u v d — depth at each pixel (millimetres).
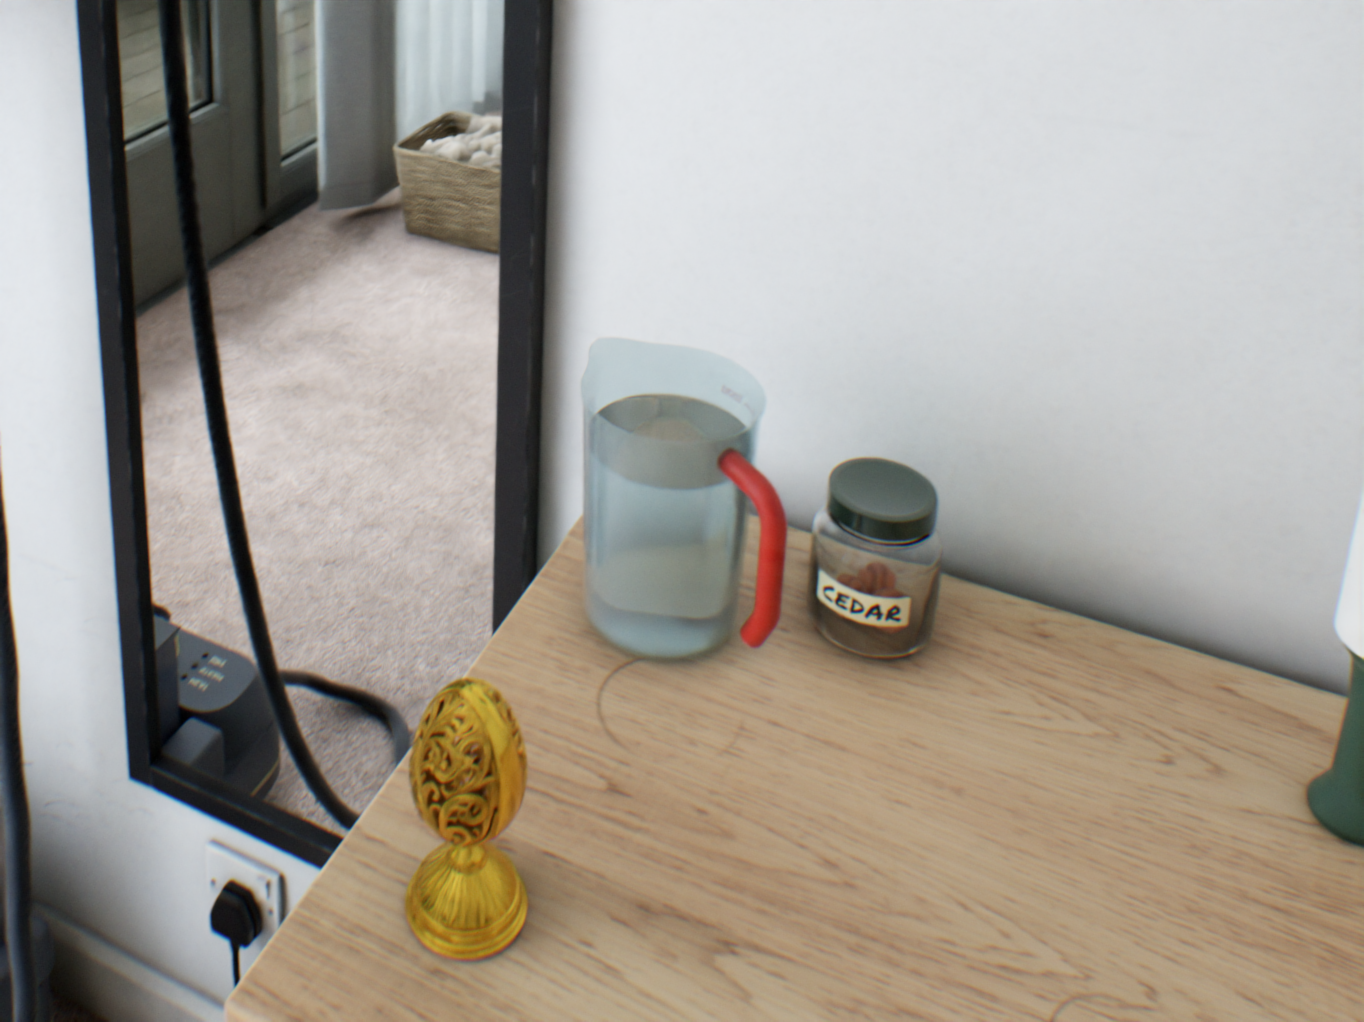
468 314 1082
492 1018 651
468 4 1014
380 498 1168
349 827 1283
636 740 809
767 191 961
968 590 935
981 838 750
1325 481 844
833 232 947
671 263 1008
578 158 1022
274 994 660
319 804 1293
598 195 1022
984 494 944
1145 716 833
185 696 1341
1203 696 849
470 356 1091
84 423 1334
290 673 1268
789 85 936
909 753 803
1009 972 678
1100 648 886
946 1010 659
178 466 1268
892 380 954
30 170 1283
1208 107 823
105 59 1176
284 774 1305
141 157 1196
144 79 1173
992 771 793
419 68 1047
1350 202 802
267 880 1360
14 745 1207
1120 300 873
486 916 682
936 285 924
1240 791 782
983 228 900
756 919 701
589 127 1012
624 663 866
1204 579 891
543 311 1064
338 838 1293
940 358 935
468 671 858
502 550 1110
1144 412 883
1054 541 930
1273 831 758
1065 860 738
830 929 697
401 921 697
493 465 1106
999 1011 659
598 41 992
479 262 1065
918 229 920
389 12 1047
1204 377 861
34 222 1298
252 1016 651
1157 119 837
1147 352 873
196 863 1420
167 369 1244
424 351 1110
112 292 1237
